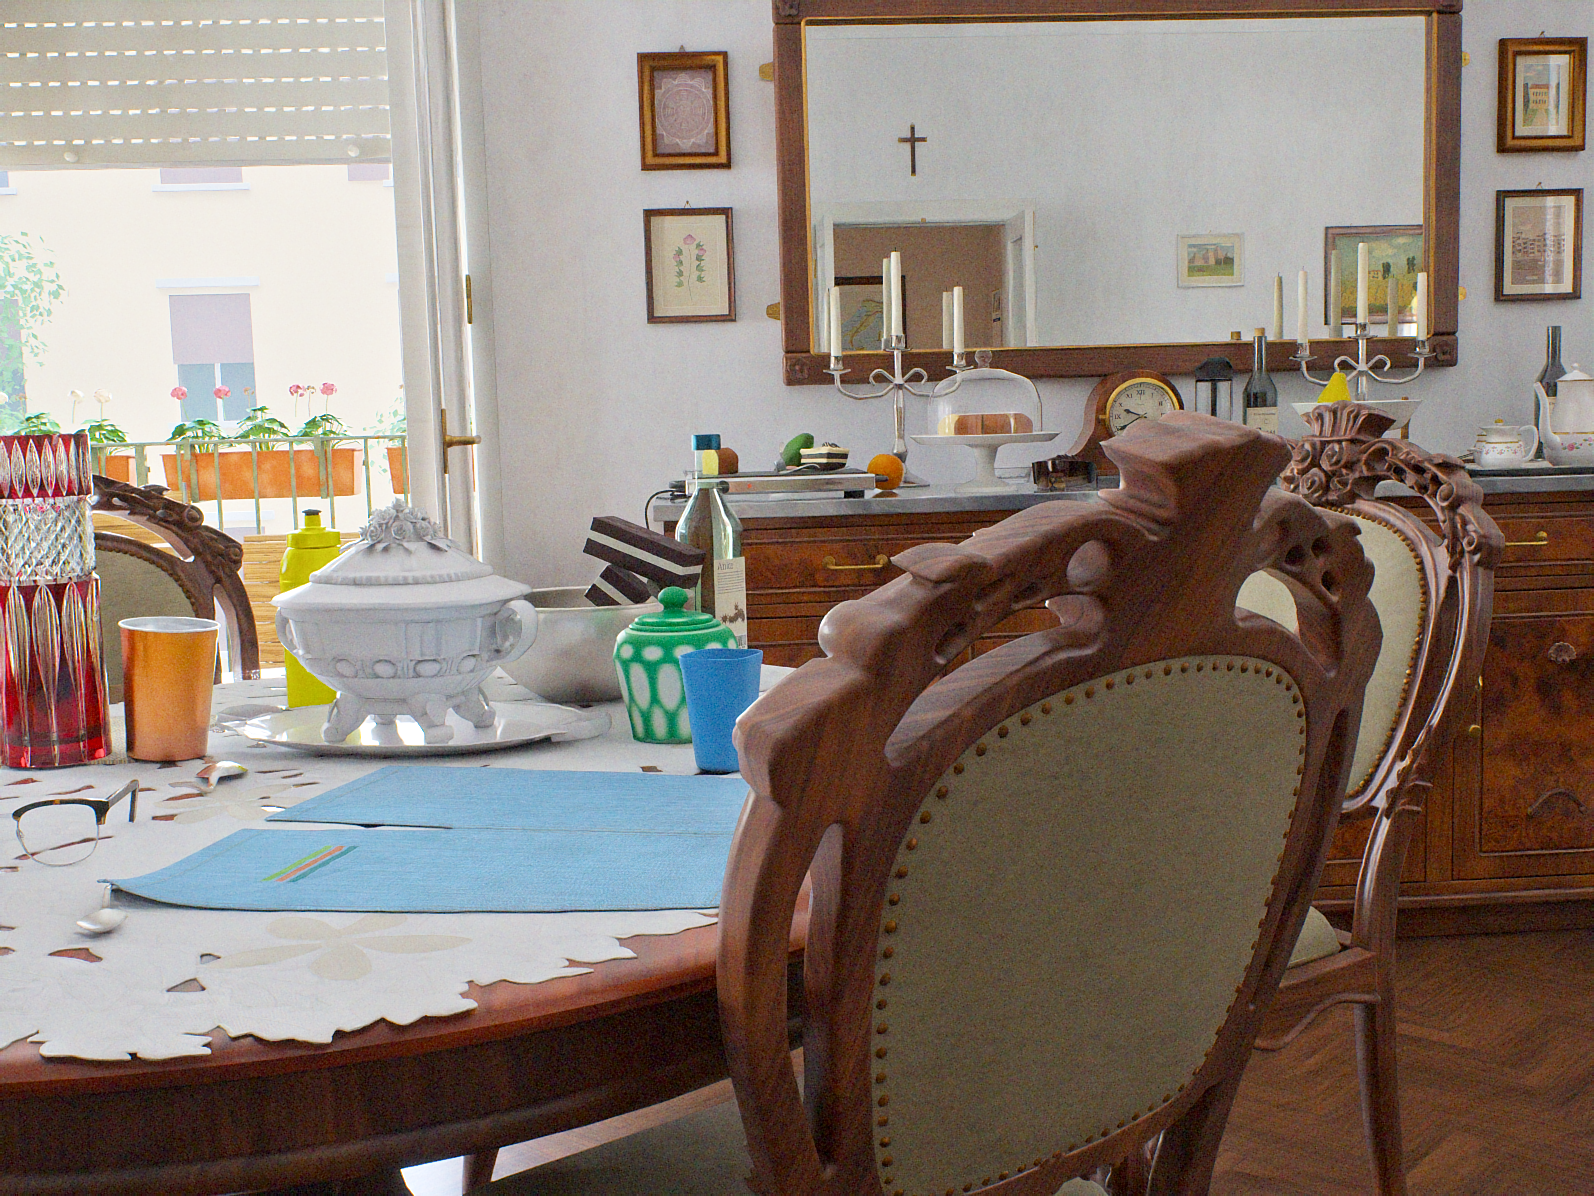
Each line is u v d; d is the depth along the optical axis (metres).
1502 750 3.346
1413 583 2.008
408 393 3.081
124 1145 0.914
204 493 5.398
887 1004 0.958
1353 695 1.184
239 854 1.217
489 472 3.658
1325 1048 2.858
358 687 1.593
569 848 1.206
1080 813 0.995
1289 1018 1.876
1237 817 1.107
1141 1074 1.139
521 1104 0.981
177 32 3.674
